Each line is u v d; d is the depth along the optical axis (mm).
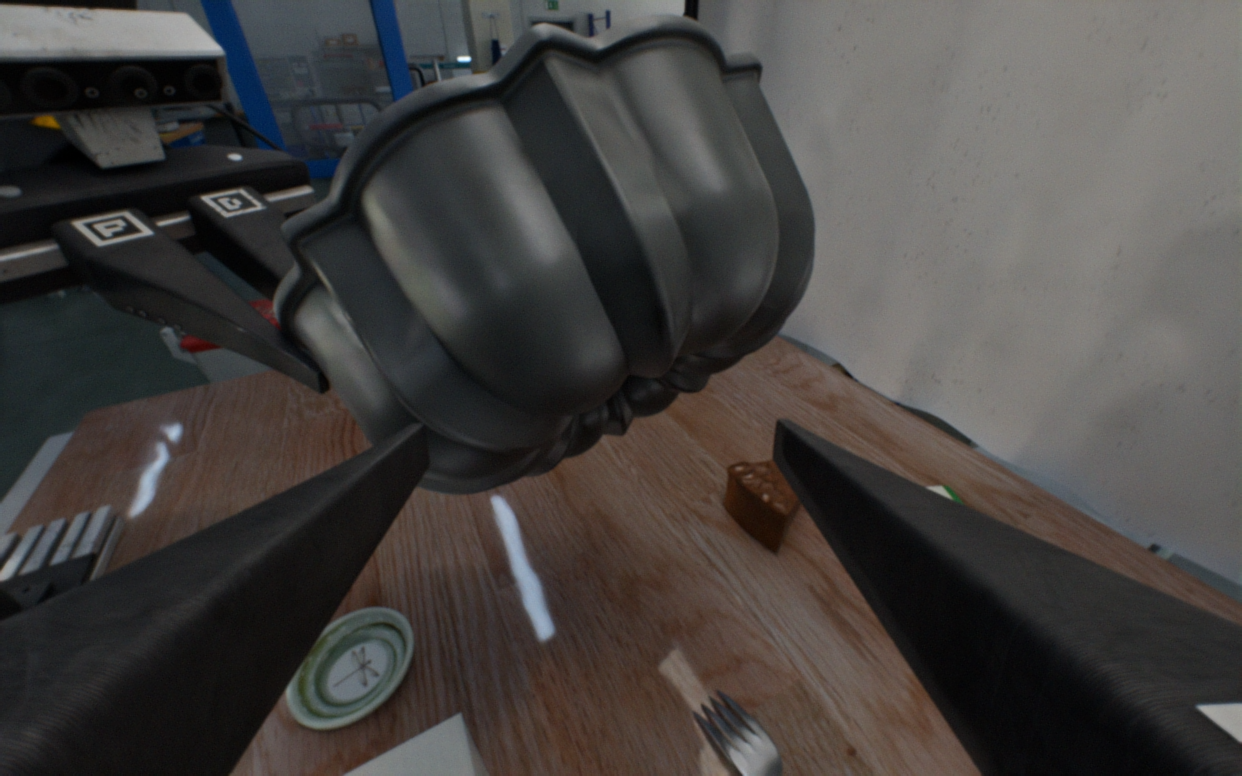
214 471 619
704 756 357
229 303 191
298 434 680
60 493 590
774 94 772
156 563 67
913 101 602
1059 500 559
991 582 63
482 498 574
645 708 384
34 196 182
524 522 543
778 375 792
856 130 680
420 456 129
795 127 750
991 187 545
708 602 459
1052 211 512
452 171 137
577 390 155
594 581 480
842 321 796
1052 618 56
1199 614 57
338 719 363
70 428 2078
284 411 727
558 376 148
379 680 396
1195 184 416
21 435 2042
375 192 143
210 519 553
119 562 506
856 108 670
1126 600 59
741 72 188
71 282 205
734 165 155
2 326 2934
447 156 137
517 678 404
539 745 364
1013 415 592
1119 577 64
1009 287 568
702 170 150
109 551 510
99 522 513
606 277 142
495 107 143
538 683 401
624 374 171
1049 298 530
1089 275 493
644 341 154
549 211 142
